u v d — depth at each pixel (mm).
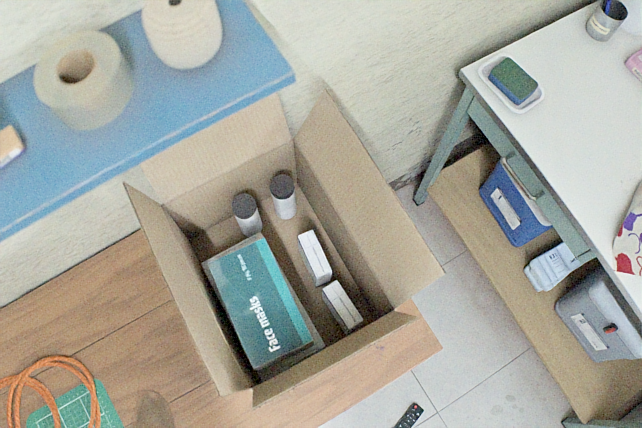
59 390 908
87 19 533
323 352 727
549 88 1102
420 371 1663
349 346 680
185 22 464
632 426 1201
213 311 791
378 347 937
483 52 1212
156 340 942
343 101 1050
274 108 805
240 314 805
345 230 826
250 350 785
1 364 923
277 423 892
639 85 1108
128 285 978
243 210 890
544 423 1594
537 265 1506
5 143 485
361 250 793
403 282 735
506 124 1070
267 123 818
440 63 1138
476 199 1685
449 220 1664
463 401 1627
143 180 891
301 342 789
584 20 1173
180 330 949
